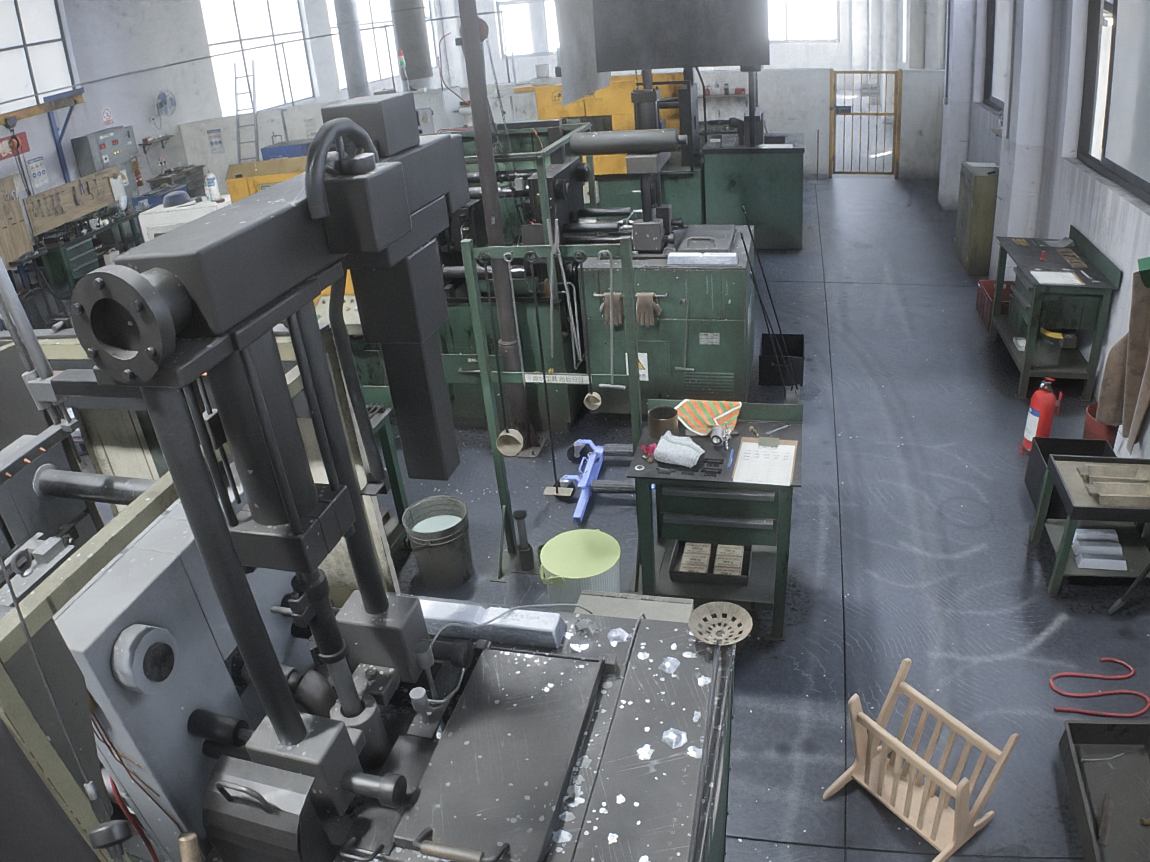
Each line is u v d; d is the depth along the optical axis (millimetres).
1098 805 2415
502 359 4713
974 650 3166
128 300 977
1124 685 2863
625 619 1966
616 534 4142
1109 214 4652
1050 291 4655
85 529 2109
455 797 1472
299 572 1367
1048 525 3636
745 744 2897
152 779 1404
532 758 1544
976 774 2349
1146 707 2728
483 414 5216
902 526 3968
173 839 1526
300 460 1354
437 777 1517
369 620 1725
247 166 4696
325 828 1460
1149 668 2913
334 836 1443
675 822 1425
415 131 1680
